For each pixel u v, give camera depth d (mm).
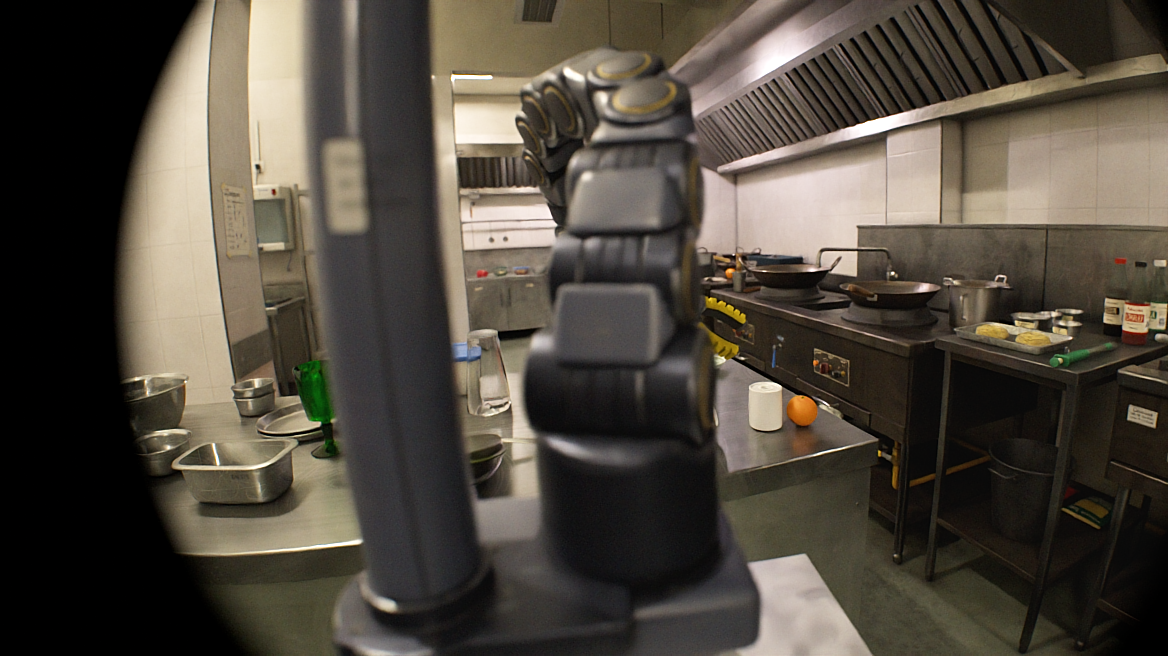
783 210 3850
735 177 4563
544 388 238
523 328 5783
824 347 2023
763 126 3396
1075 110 1743
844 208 3161
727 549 256
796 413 825
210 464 629
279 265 3396
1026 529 1376
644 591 226
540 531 276
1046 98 1750
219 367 1781
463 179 5714
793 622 424
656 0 2568
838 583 806
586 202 258
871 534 1930
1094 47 1520
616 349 232
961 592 1552
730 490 694
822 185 3358
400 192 177
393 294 179
